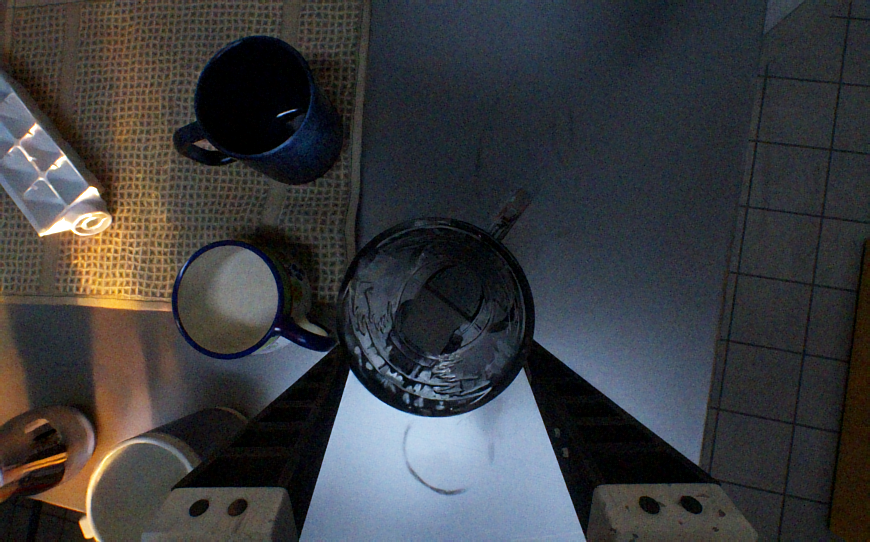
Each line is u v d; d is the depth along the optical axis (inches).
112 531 10.32
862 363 40.94
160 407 13.59
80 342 14.09
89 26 14.69
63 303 14.13
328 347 11.17
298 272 12.11
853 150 43.70
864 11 44.40
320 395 5.46
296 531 4.19
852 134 43.80
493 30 13.01
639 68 12.39
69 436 12.65
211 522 3.64
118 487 10.90
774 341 43.49
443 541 12.24
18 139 13.40
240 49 10.42
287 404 5.31
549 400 5.32
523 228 12.50
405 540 12.37
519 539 11.98
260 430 4.85
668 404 11.72
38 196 13.59
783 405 43.01
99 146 14.34
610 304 12.08
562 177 12.45
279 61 10.91
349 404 12.83
